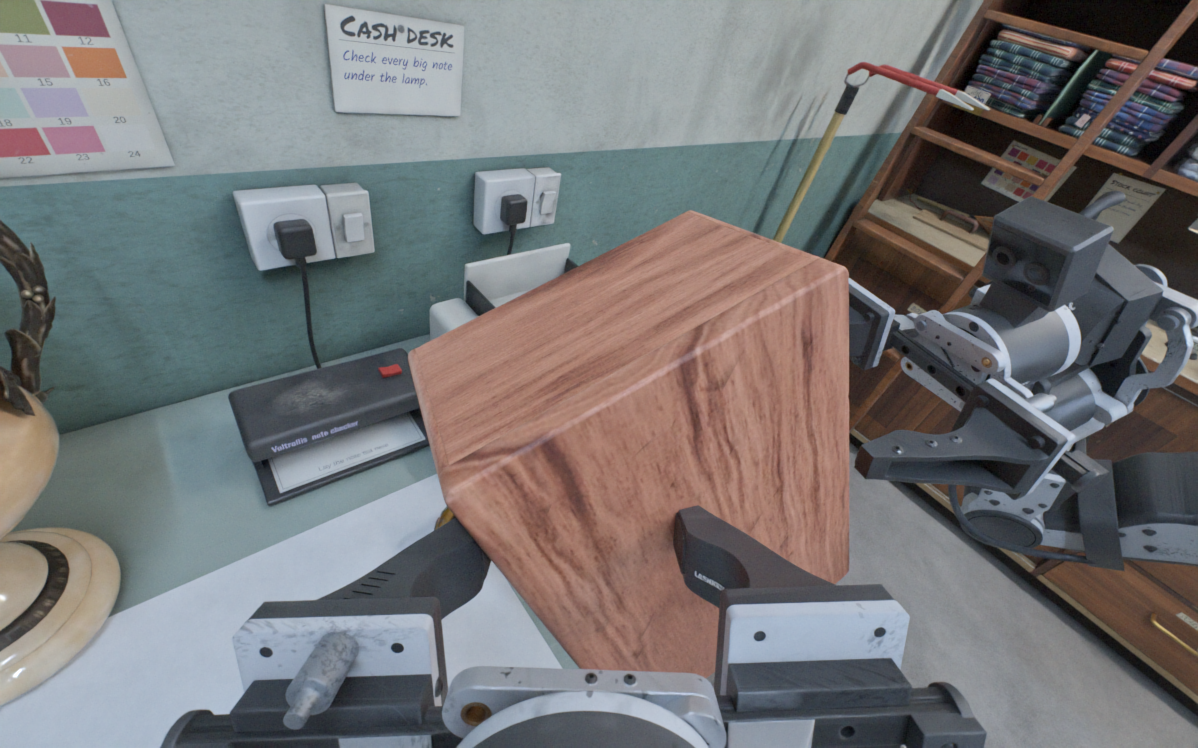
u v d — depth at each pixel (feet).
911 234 5.138
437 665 0.394
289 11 1.587
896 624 0.388
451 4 1.863
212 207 1.777
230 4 1.494
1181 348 0.966
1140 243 4.968
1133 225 4.964
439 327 2.163
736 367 0.543
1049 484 1.232
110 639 1.478
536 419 0.497
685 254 0.673
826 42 3.458
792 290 0.539
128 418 2.012
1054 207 0.812
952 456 0.772
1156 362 4.086
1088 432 1.225
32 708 1.335
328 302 2.284
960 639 4.871
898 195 5.964
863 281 5.724
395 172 2.114
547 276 2.538
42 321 1.304
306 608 0.387
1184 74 3.899
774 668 0.386
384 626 0.369
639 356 0.528
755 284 0.569
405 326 2.648
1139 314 0.947
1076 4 4.803
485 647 1.677
